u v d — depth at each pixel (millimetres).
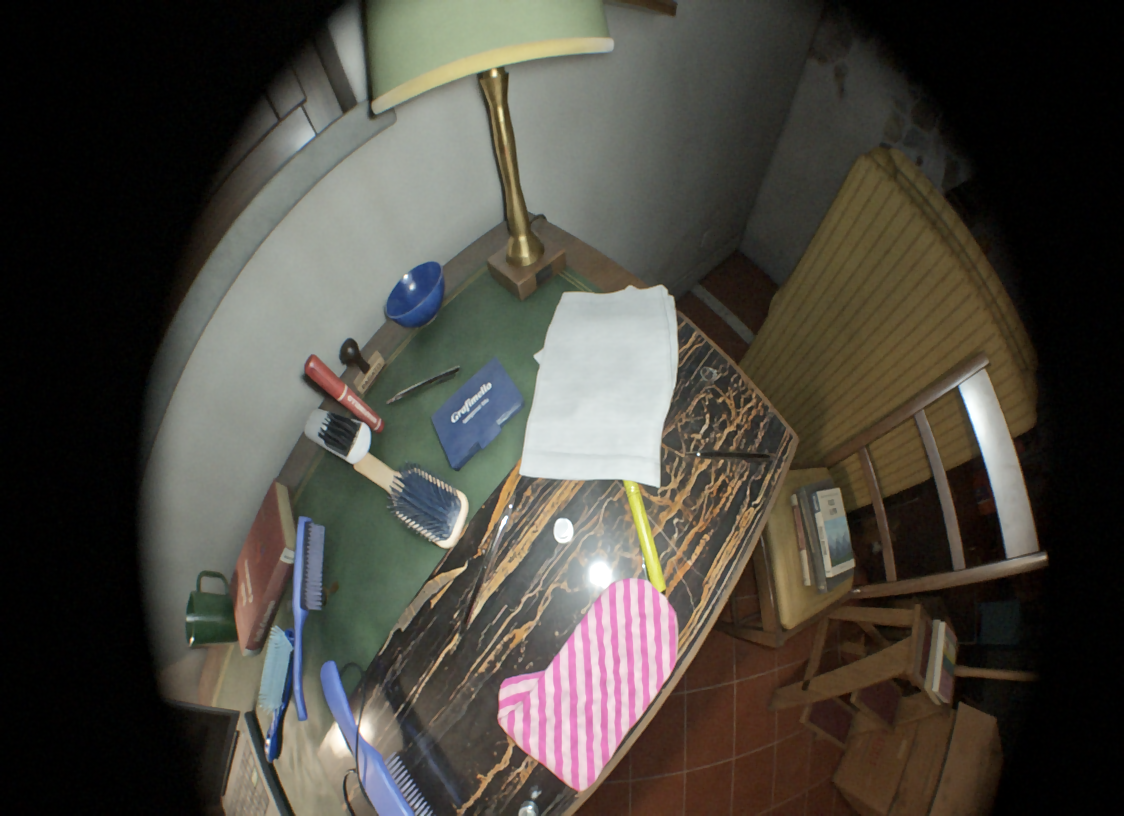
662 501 263
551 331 306
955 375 226
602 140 411
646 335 287
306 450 274
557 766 181
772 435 287
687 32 258
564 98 291
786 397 786
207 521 152
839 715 672
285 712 179
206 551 157
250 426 194
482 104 222
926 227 180
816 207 943
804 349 626
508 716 189
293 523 243
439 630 227
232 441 171
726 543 254
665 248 930
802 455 857
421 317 290
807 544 538
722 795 785
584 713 200
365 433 245
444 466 270
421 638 223
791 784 773
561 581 243
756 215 1291
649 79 335
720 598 241
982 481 1073
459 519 239
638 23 217
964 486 1211
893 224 238
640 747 846
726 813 762
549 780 197
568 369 291
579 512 258
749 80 445
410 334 321
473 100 209
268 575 196
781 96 576
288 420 257
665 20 224
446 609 232
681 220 864
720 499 265
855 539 1050
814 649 775
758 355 788
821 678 678
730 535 256
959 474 1240
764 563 593
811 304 527
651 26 229
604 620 230
